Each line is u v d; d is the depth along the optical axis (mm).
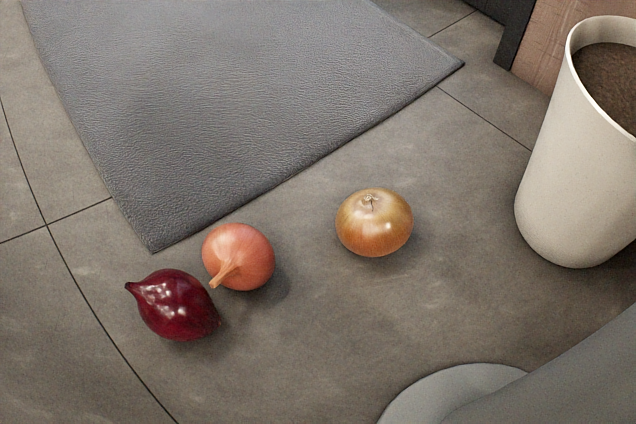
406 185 588
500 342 396
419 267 484
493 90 771
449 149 651
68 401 241
